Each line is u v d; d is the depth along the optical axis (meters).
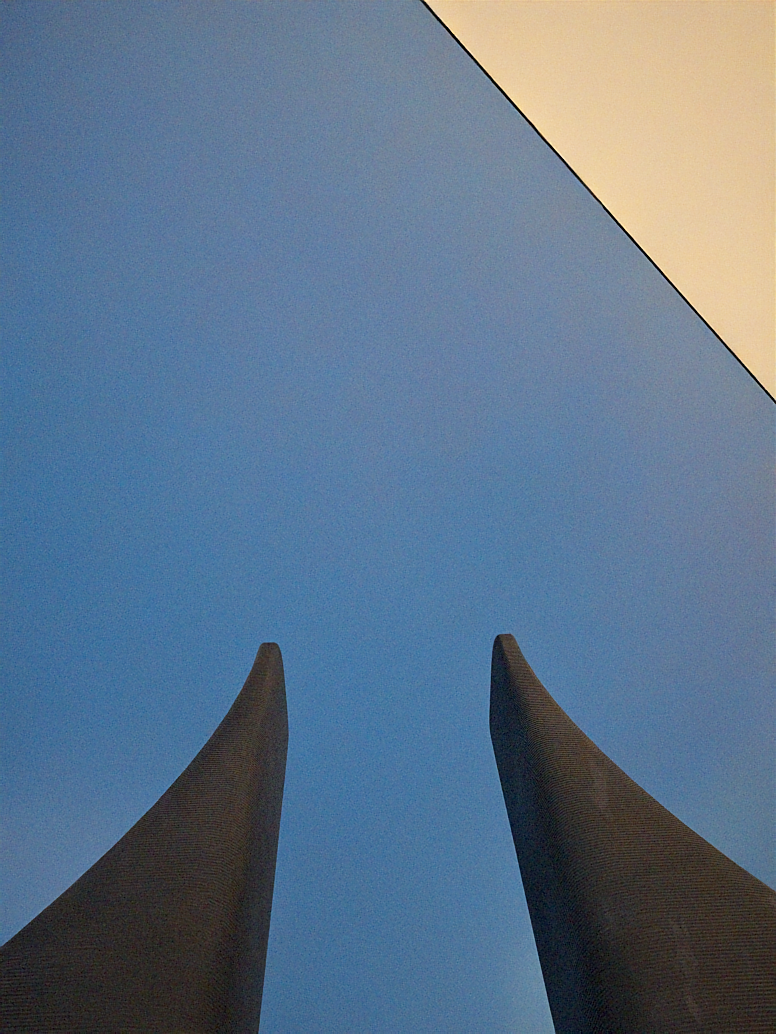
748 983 0.076
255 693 0.121
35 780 0.291
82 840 0.296
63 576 0.307
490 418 0.422
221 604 0.336
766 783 0.482
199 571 0.333
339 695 0.355
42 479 0.309
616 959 0.081
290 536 0.356
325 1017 0.330
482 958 0.369
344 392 0.381
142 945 0.082
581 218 0.481
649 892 0.086
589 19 0.413
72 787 0.297
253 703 0.119
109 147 0.343
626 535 0.458
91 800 0.300
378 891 0.350
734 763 0.471
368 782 0.356
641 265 0.501
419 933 0.356
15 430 0.307
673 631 0.464
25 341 0.314
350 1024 0.334
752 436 0.529
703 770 0.458
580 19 0.415
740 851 0.462
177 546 0.330
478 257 0.436
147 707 0.315
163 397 0.338
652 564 0.464
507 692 0.124
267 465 0.356
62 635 0.304
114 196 0.341
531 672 0.125
